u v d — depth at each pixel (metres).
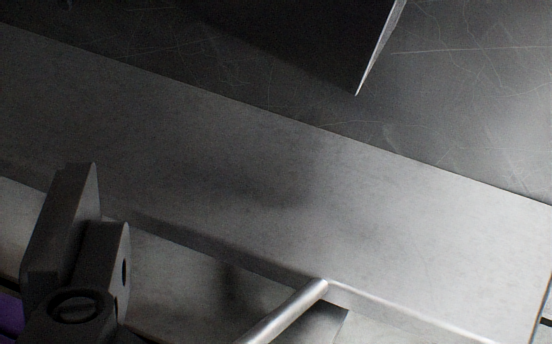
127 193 0.545
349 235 0.527
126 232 0.192
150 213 0.537
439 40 0.495
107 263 0.177
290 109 0.581
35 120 0.582
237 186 0.549
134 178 0.553
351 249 0.521
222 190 0.547
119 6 0.582
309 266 0.514
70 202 0.180
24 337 0.150
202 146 0.569
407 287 0.505
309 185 0.550
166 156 0.564
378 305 0.503
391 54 0.516
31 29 0.634
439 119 0.534
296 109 0.579
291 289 0.549
